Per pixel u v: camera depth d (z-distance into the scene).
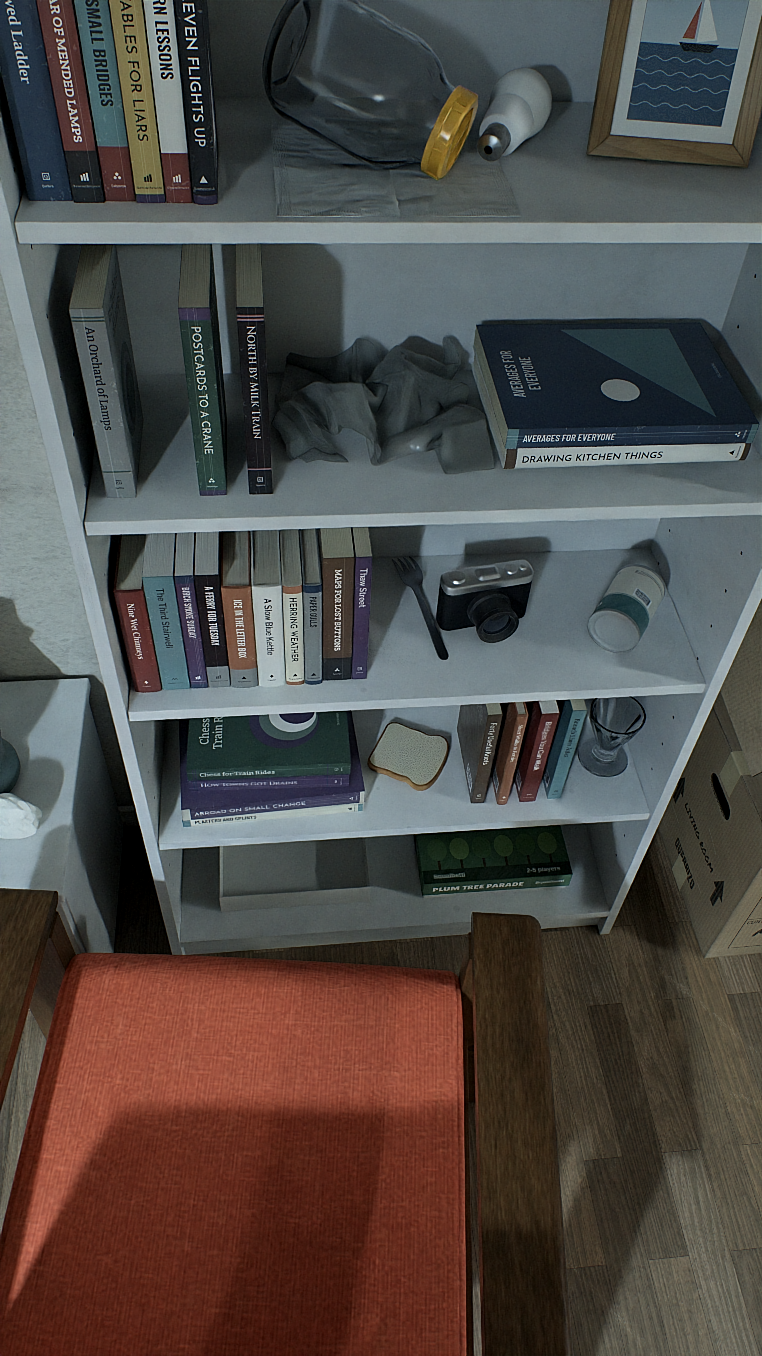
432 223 0.841
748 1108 1.682
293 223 0.829
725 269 1.198
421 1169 1.186
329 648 1.276
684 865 1.916
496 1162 1.088
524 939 1.263
